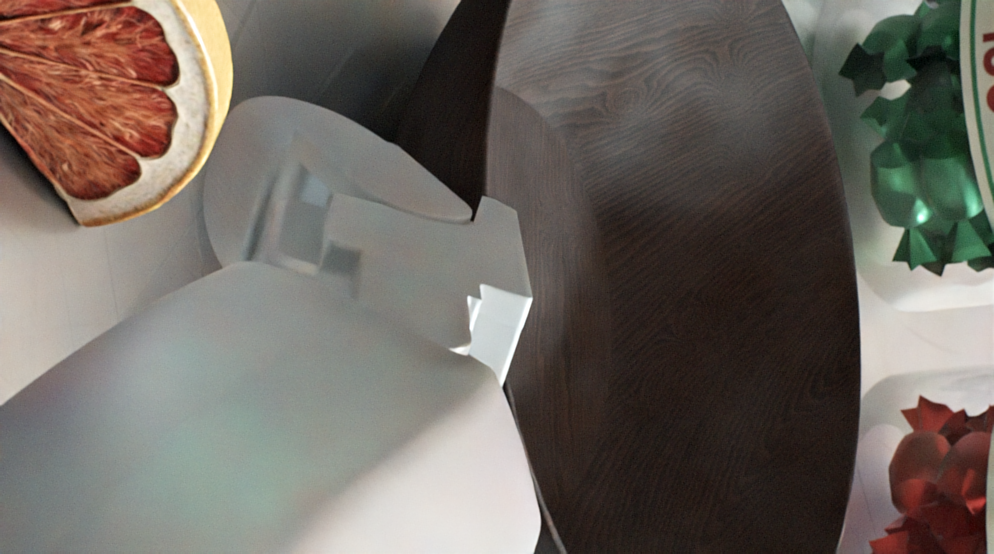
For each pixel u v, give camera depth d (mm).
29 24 346
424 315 210
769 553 525
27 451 166
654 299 551
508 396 405
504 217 254
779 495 537
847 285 555
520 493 197
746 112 549
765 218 556
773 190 555
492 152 507
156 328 184
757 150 552
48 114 363
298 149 261
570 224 534
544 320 518
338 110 459
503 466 193
